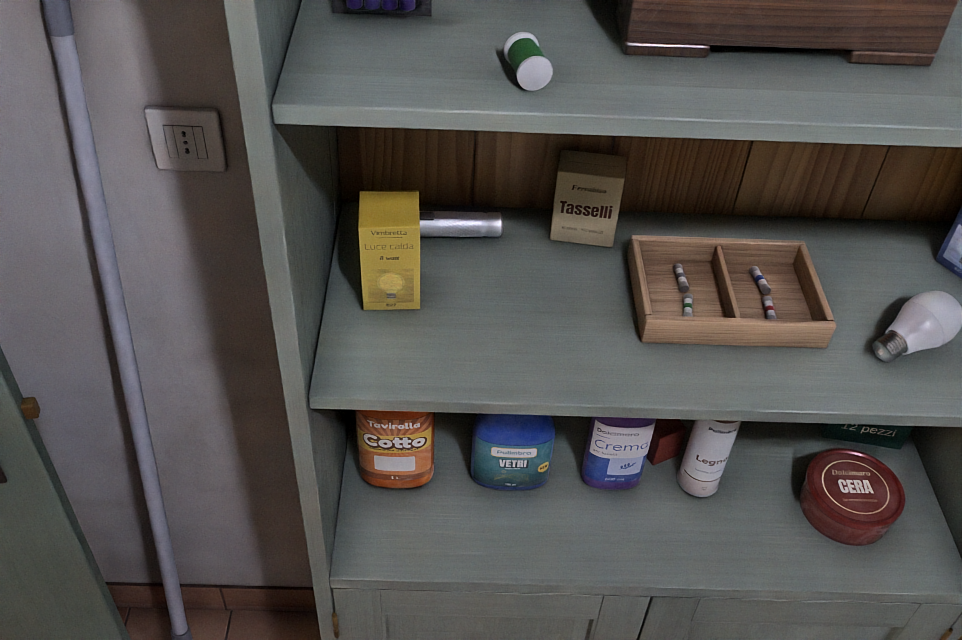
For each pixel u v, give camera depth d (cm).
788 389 97.6
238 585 183.2
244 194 118.0
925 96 75.5
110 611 119.3
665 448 129.7
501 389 96.2
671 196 116.4
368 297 102.4
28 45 104.1
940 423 96.6
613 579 118.7
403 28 80.4
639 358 100.0
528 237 113.6
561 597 120.1
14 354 138.5
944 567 121.6
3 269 127.0
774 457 133.4
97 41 103.7
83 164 107.0
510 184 115.4
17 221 121.3
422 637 127.9
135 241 123.4
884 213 118.0
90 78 106.9
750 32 76.8
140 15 101.6
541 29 81.1
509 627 126.3
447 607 122.1
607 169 106.9
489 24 81.4
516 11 83.3
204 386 143.1
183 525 169.1
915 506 128.2
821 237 115.6
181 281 128.2
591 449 123.4
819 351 101.7
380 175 114.6
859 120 72.6
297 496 162.6
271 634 185.3
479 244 112.4
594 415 96.1
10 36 103.4
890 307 107.0
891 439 133.9
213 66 105.7
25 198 118.7
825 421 96.5
